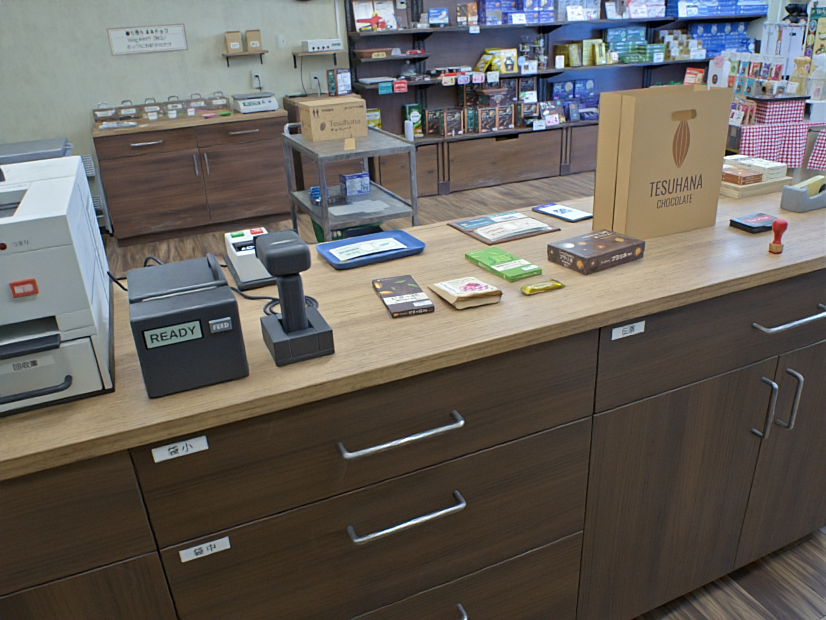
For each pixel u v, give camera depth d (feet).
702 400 4.231
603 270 4.098
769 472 4.889
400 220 15.722
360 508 3.406
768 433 4.458
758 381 4.407
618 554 4.479
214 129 14.601
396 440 3.196
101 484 2.784
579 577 4.410
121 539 2.917
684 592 5.026
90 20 14.251
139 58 14.913
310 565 3.412
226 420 2.884
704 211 4.735
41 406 2.886
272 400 2.940
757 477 4.845
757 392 4.448
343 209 10.907
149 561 3.017
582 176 18.980
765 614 5.124
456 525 3.736
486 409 3.505
